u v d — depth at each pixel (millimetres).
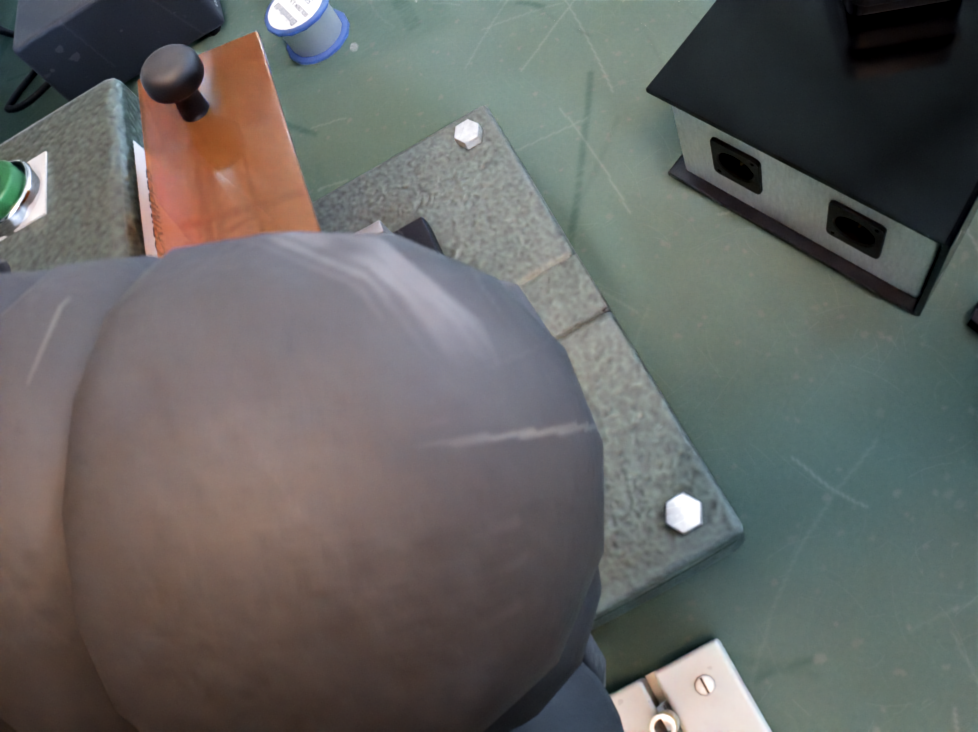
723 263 347
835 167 274
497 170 346
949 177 253
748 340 318
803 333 311
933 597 223
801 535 257
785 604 242
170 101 204
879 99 284
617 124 421
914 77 284
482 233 327
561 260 307
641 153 403
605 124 424
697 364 319
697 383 314
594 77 448
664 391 317
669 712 211
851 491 261
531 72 468
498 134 360
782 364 305
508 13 508
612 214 386
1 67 700
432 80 492
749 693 222
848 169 271
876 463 264
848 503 258
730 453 289
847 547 247
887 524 247
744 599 248
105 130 260
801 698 217
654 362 327
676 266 354
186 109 214
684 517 220
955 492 244
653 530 225
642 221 377
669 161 394
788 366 304
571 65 460
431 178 356
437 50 508
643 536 225
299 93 527
